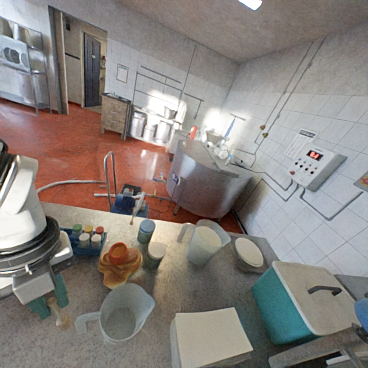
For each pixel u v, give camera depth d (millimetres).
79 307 441
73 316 422
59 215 659
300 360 312
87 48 4546
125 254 510
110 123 3752
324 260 1249
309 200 1465
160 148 4356
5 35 2820
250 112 2783
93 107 5640
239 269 734
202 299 568
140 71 3596
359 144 1201
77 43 4254
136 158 3327
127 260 548
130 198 1715
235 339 443
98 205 1901
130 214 1778
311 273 596
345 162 1261
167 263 640
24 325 381
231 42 2756
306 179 1409
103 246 610
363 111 1223
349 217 1161
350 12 1320
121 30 3187
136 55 3430
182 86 3842
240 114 3120
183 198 1974
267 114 2324
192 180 1818
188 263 672
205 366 383
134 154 3461
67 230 582
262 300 592
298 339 466
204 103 4106
